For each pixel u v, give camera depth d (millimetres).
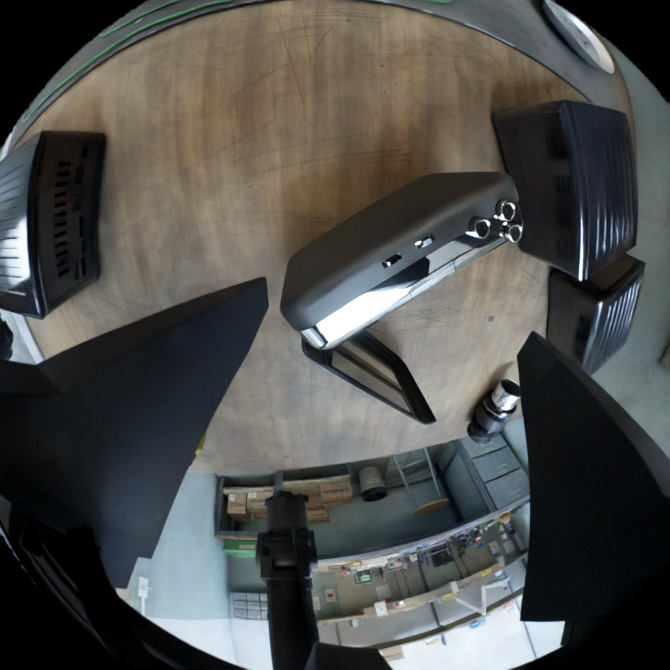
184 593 768
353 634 1018
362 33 72
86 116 53
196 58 63
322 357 116
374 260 79
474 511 1628
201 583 979
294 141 111
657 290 152
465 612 1070
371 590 1354
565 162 82
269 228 138
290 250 148
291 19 59
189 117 87
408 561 1557
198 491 1461
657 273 147
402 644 813
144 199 107
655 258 145
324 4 53
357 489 2208
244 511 1681
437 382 241
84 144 56
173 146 94
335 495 1690
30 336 115
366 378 138
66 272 84
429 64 87
